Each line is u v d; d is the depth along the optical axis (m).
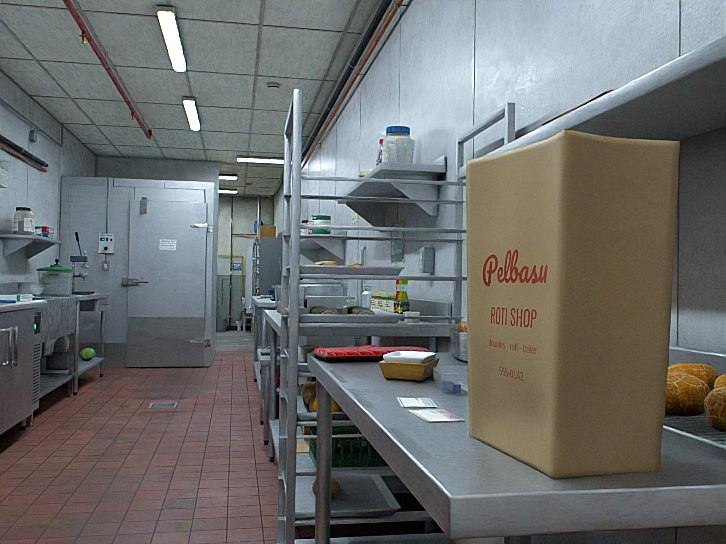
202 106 7.207
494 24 2.393
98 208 8.309
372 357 1.674
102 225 8.314
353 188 3.536
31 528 2.932
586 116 1.220
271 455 4.063
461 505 0.627
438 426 0.933
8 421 4.162
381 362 1.367
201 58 5.663
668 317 0.724
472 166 0.870
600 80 1.683
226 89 6.566
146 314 8.314
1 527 2.938
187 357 8.392
